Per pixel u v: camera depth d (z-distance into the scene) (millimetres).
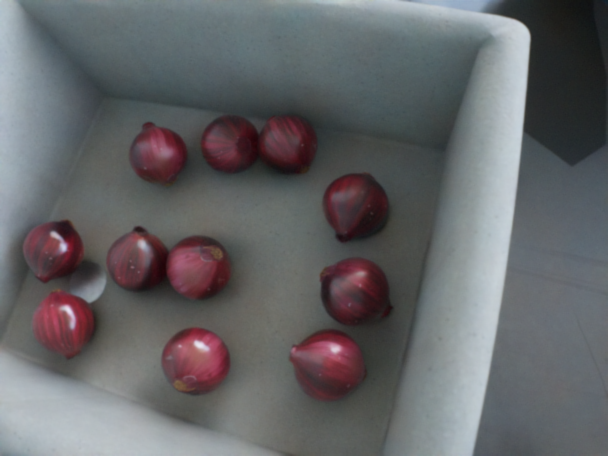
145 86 590
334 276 454
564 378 698
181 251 477
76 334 482
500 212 310
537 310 738
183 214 573
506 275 763
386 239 531
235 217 563
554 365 707
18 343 547
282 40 431
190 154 600
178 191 585
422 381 294
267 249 545
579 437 667
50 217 595
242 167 544
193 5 417
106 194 598
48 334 467
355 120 544
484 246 304
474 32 364
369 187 475
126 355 525
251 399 493
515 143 332
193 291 478
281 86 513
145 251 490
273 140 508
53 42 526
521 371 711
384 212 484
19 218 541
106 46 513
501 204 311
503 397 703
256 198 567
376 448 461
